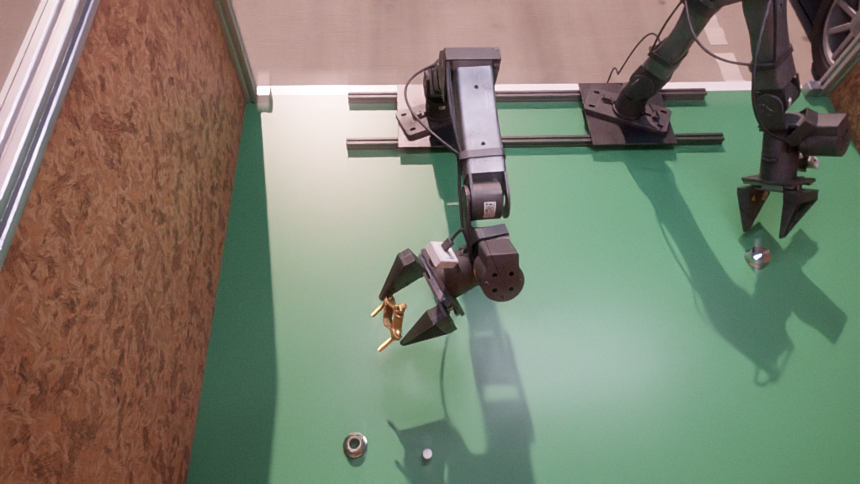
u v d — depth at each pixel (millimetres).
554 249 1178
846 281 1159
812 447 994
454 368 1046
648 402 1025
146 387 798
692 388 1040
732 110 1386
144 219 800
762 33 929
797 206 1115
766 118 1077
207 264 1060
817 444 997
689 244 1193
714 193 1261
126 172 750
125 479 735
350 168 1269
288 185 1241
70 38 576
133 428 758
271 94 1360
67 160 618
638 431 999
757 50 933
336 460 961
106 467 688
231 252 1155
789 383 1050
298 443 973
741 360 1069
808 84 1399
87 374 649
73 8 586
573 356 1064
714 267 1167
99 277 678
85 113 656
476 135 846
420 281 1133
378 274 1139
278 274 1133
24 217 546
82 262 642
